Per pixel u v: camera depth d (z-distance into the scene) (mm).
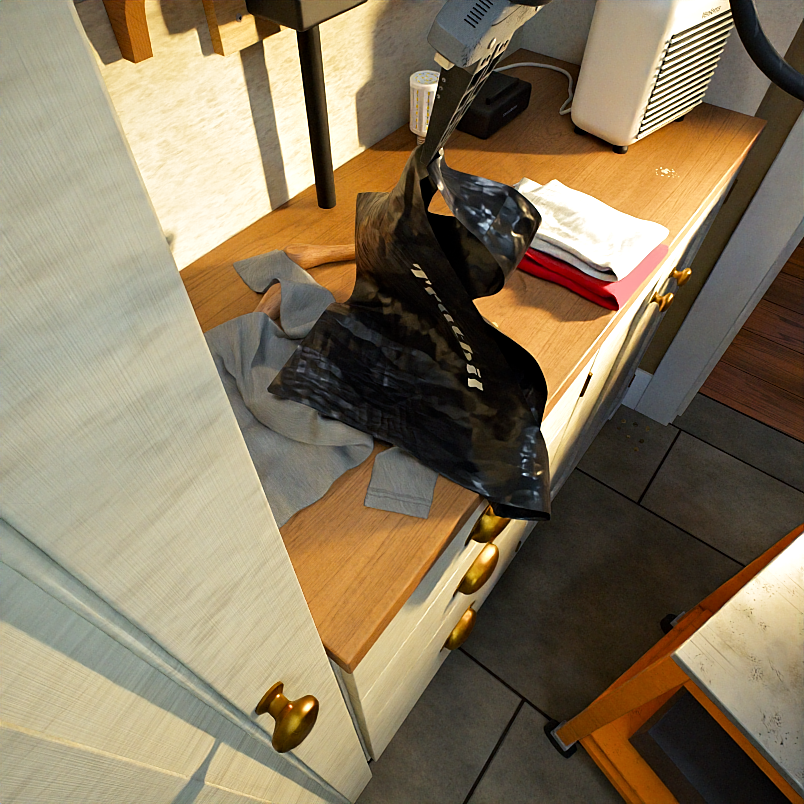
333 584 504
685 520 1523
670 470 1616
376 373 614
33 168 95
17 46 85
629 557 1460
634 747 1016
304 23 599
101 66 560
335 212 836
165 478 162
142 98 607
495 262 485
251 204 802
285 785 542
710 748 933
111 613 178
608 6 810
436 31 296
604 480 1595
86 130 99
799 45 992
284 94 754
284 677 348
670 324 1496
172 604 200
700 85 927
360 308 689
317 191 824
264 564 244
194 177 706
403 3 848
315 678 409
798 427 1707
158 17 580
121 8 522
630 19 797
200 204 733
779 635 667
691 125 990
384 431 556
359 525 538
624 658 1315
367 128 921
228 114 701
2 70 85
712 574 1435
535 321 702
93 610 169
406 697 972
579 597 1398
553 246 752
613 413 1692
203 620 224
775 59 225
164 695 248
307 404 555
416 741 1214
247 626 263
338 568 512
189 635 221
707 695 640
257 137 753
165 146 655
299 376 576
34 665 167
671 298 941
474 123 946
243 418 605
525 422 549
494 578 1207
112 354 126
